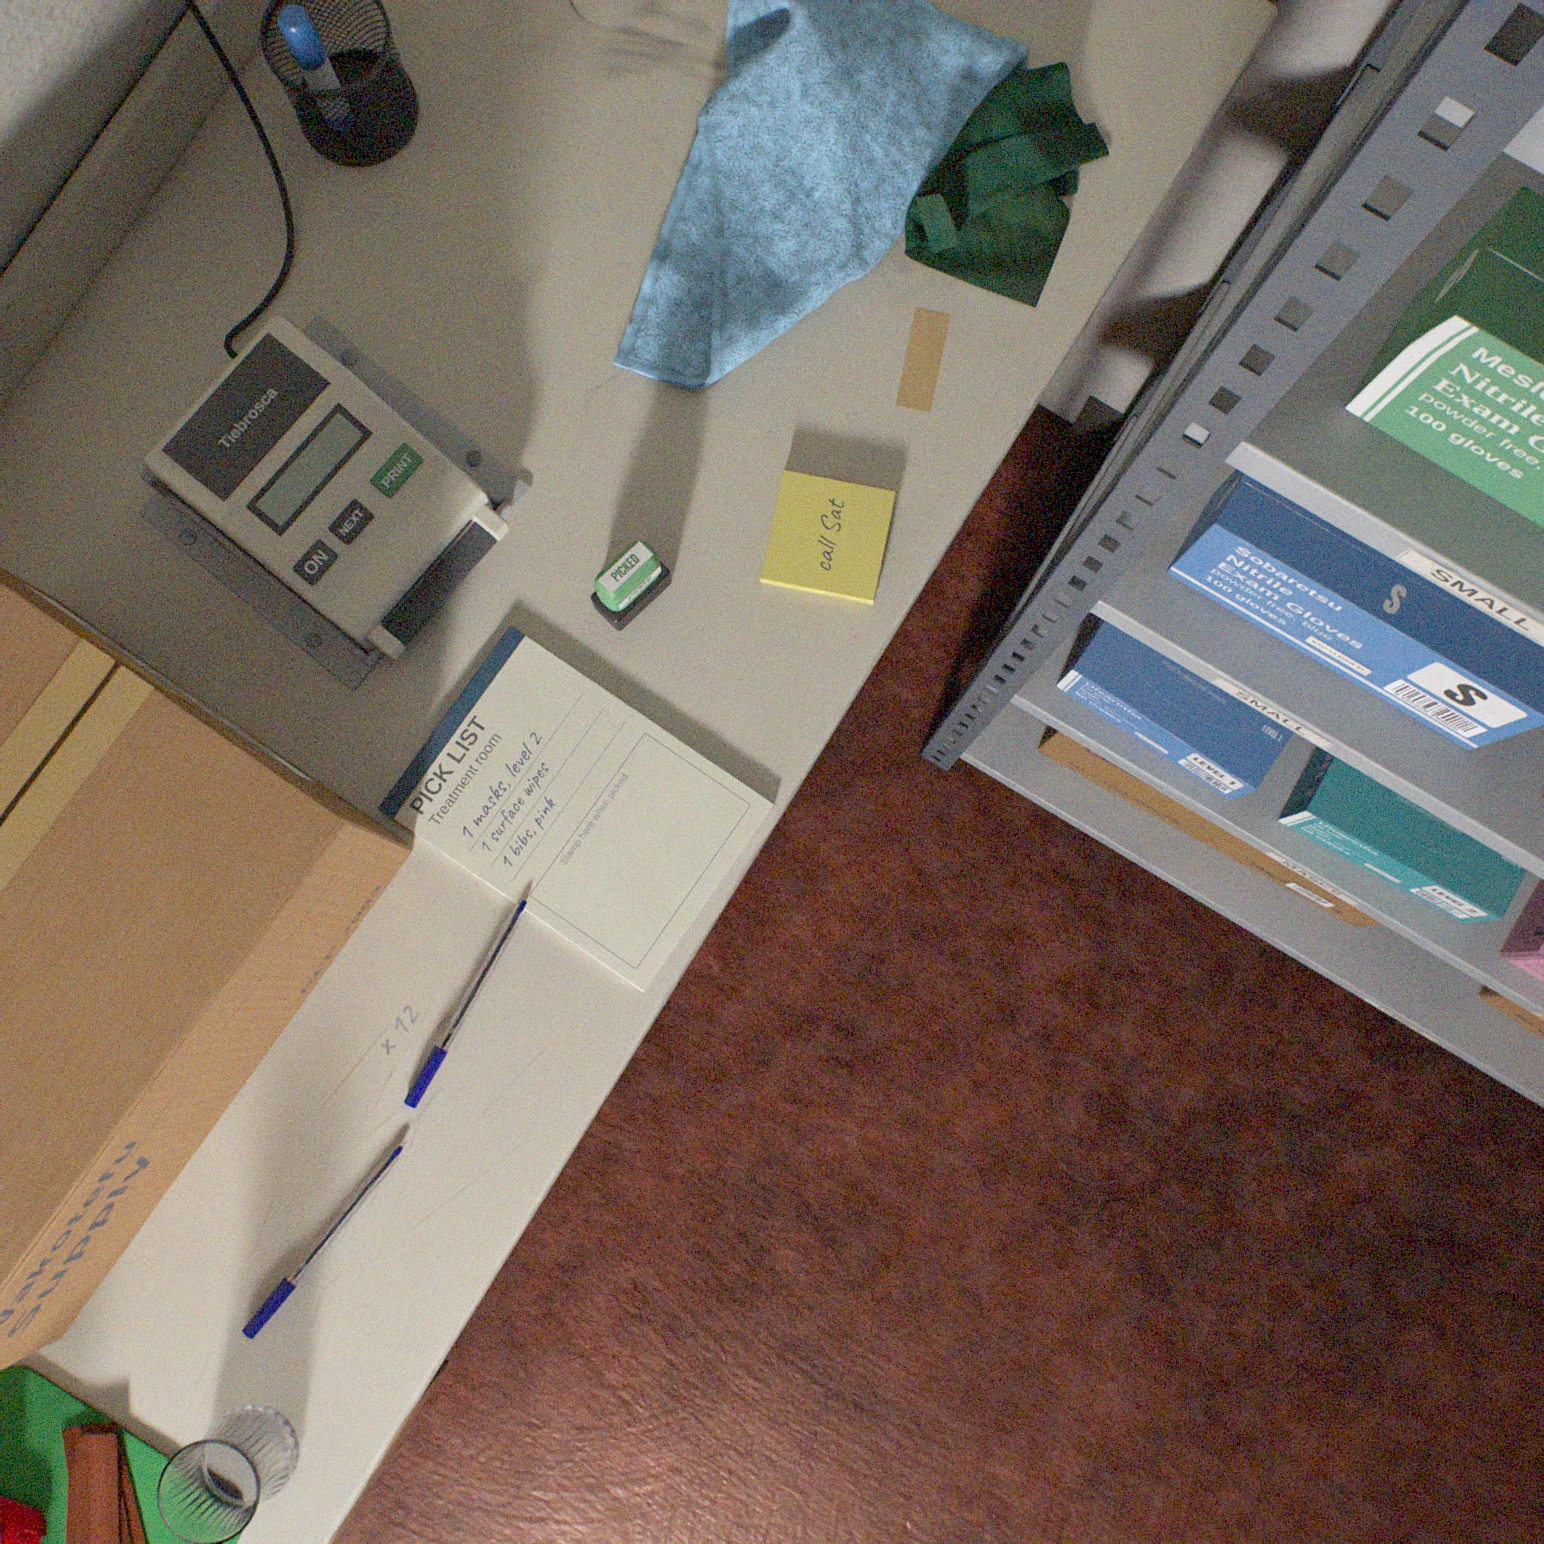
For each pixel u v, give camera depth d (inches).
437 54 46.66
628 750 44.14
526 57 46.65
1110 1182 77.84
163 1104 37.53
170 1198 43.00
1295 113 51.99
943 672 80.64
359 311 45.78
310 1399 42.43
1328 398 32.90
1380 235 24.20
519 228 46.07
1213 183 57.69
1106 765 70.56
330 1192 43.03
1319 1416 76.64
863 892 79.39
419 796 43.99
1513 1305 77.23
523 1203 43.01
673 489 45.22
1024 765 74.95
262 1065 43.40
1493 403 29.76
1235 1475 76.33
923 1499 76.18
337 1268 42.81
